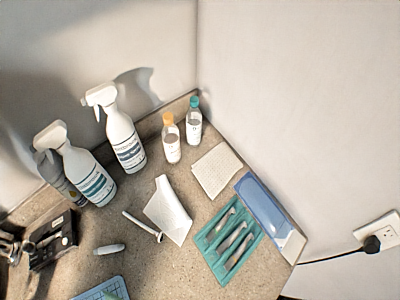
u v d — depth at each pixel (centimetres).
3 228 25.4
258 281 30.5
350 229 22.2
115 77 36.0
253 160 46.7
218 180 45.7
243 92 39.2
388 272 13.6
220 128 56.7
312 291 38.9
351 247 22.4
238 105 43.1
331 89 19.4
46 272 27.4
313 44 19.2
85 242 34.4
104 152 44.3
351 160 19.5
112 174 47.3
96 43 27.9
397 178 11.9
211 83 50.1
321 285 34.0
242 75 37.0
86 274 29.7
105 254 33.4
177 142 43.6
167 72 46.6
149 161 50.5
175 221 39.5
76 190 35.8
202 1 36.4
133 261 33.3
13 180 25.7
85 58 27.9
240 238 36.4
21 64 18.0
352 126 17.9
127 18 29.4
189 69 51.9
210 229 38.3
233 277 31.6
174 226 38.7
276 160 37.8
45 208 36.3
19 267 25.4
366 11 10.2
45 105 25.9
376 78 12.2
